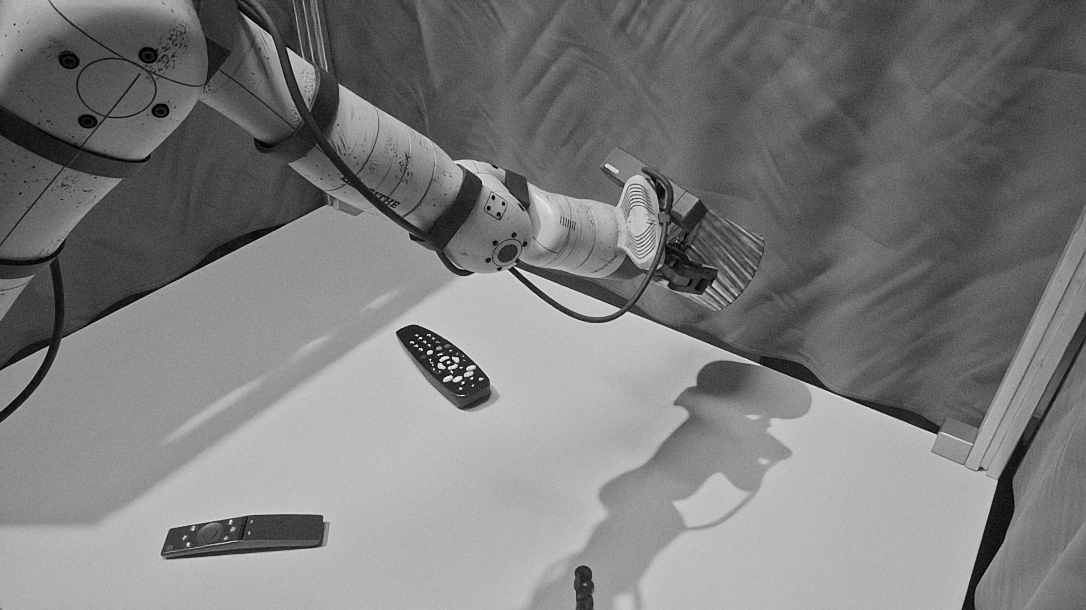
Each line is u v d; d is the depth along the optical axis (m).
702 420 0.996
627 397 1.030
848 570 0.813
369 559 0.818
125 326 1.143
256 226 1.374
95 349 1.098
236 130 1.268
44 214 0.398
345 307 1.189
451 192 0.566
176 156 1.196
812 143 0.903
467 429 0.977
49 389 1.028
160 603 0.771
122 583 0.789
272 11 1.233
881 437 0.974
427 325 1.154
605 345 1.120
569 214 0.685
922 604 0.781
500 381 1.053
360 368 1.071
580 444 0.959
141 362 1.076
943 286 0.899
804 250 0.987
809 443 0.964
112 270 1.170
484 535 0.845
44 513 0.860
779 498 0.892
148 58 0.355
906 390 0.999
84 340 1.114
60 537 0.834
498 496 0.890
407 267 1.283
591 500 0.887
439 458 0.937
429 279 1.255
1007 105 0.766
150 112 0.379
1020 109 0.764
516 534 0.847
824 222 0.958
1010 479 1.317
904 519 0.869
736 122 0.952
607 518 0.866
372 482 0.904
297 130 0.476
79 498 0.878
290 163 0.507
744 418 1.000
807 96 0.879
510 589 0.790
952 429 0.936
